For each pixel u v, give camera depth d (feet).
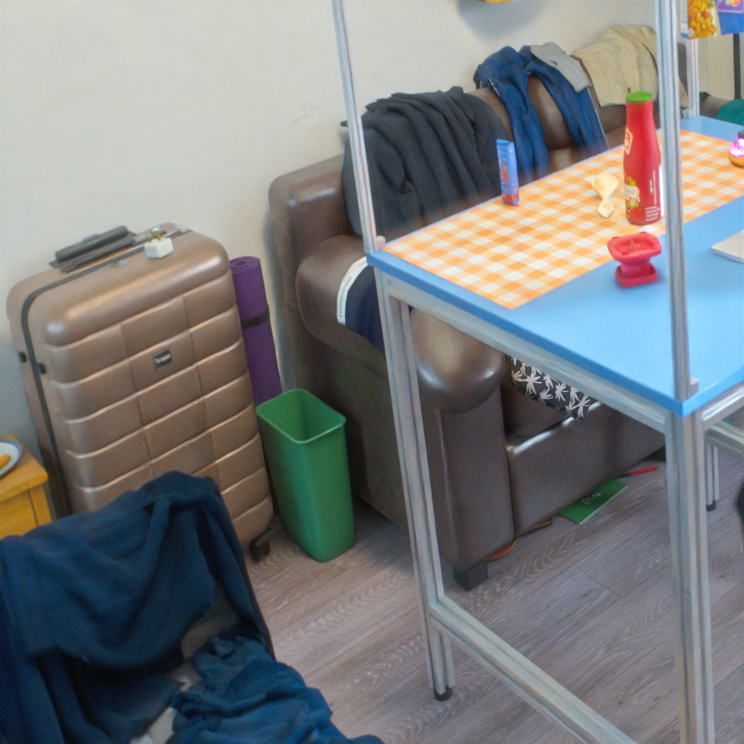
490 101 11.760
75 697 6.997
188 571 7.467
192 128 10.745
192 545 7.492
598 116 12.274
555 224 8.306
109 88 10.186
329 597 10.559
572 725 7.909
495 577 10.591
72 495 9.812
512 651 8.490
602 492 11.520
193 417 10.114
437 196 10.953
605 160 9.322
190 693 7.199
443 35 12.307
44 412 9.719
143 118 10.433
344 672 9.722
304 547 11.169
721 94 14.983
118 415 9.610
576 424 10.787
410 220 10.891
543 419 10.307
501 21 12.756
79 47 9.954
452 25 12.355
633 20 14.011
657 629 9.828
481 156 11.361
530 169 11.547
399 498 10.700
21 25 9.622
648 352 6.625
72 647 6.908
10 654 6.845
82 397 9.375
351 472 11.319
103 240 10.106
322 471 10.710
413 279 7.807
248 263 11.023
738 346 6.592
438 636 9.148
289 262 11.177
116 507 7.359
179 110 10.631
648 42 13.032
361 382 10.645
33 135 9.859
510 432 10.530
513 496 10.469
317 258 10.818
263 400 11.318
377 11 11.740
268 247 11.493
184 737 6.992
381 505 11.020
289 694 7.273
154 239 9.878
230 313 10.210
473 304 7.353
